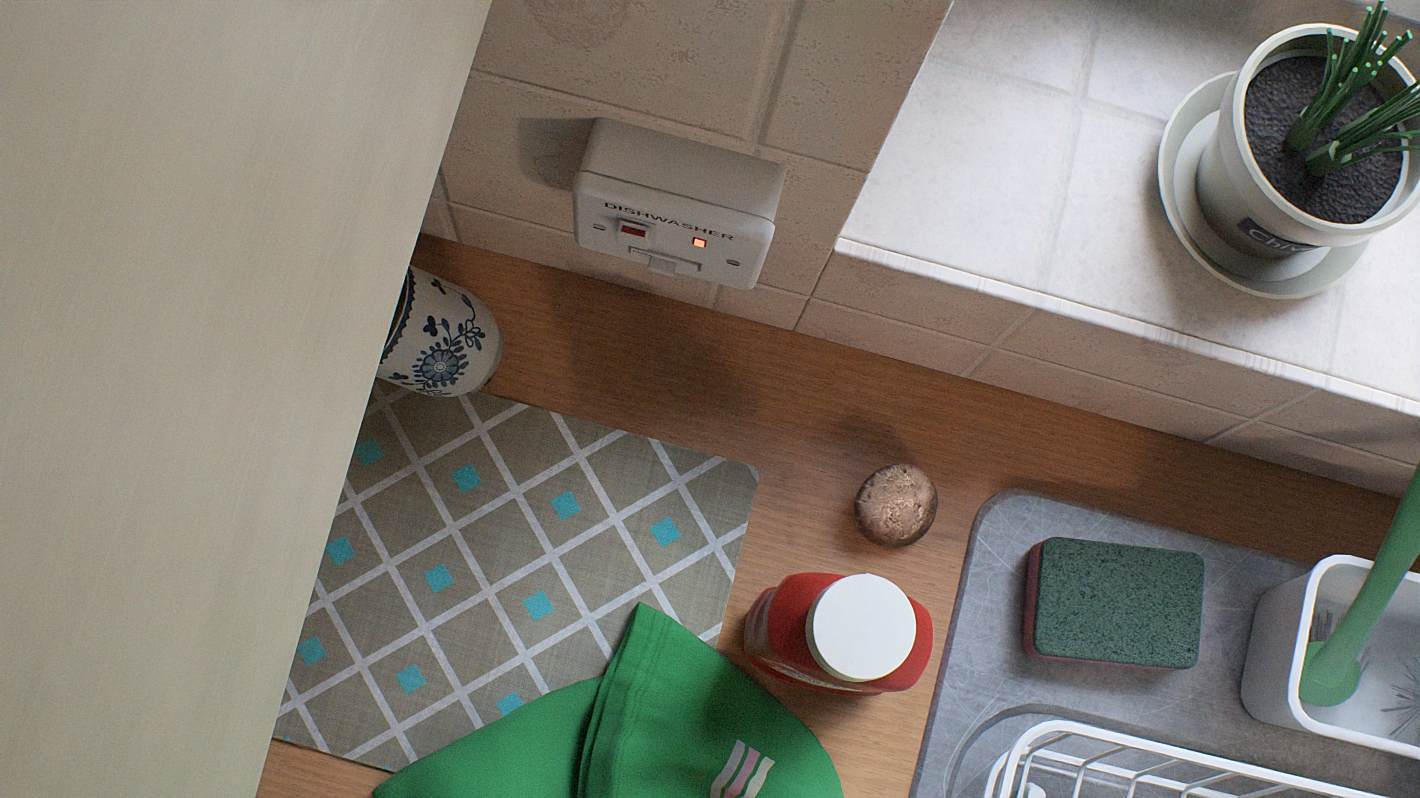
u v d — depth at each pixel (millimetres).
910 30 530
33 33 151
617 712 862
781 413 929
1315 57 722
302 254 279
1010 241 782
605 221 707
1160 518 928
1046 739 906
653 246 725
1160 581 885
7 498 175
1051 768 902
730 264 718
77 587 205
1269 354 778
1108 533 922
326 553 900
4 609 181
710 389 930
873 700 901
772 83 603
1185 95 801
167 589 247
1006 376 909
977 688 902
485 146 758
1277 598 879
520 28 613
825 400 932
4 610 181
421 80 337
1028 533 920
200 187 215
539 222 856
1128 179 791
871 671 739
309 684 886
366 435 913
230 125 220
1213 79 781
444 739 884
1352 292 786
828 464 925
